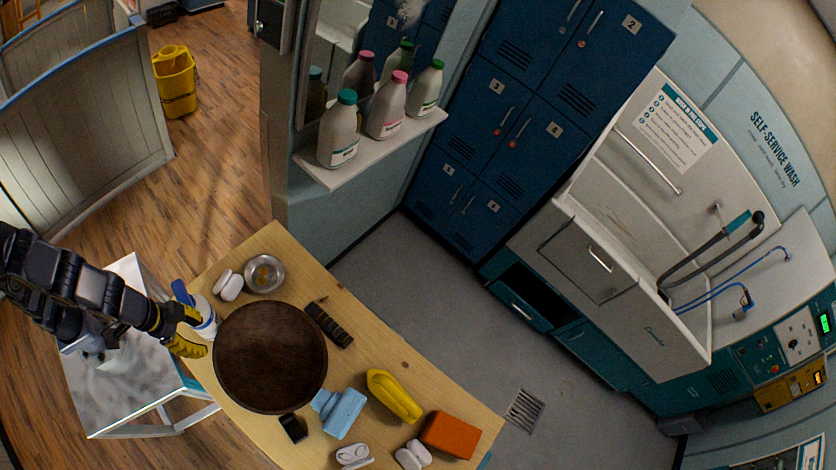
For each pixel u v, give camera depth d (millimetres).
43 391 706
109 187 1426
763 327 898
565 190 1309
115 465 749
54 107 797
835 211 662
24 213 846
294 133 713
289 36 499
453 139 1541
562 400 1717
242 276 727
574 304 1594
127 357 565
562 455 1495
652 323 1309
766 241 1155
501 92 1248
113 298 238
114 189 1516
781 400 860
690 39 1044
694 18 958
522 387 1705
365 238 1960
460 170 1628
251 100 2330
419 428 656
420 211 1997
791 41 559
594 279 1426
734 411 1341
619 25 800
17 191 752
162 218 1565
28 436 476
